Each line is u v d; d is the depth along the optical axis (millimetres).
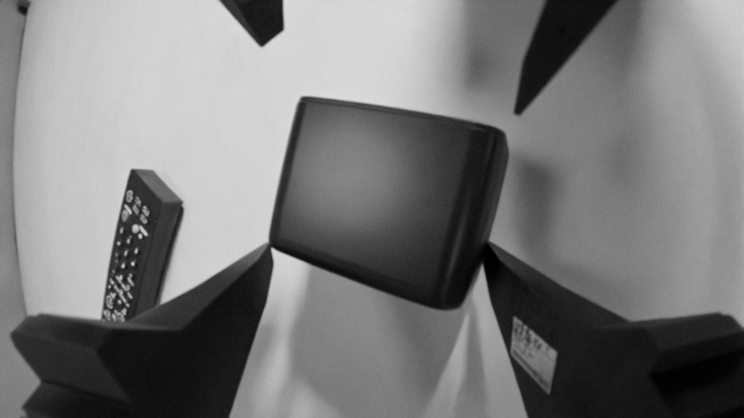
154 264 208
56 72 342
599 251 122
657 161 112
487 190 94
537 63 53
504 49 136
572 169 126
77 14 323
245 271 102
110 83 265
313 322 173
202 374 77
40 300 372
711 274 101
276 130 181
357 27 163
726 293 98
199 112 207
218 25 203
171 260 220
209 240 203
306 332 175
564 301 81
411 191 98
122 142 250
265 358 187
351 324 164
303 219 112
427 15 149
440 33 147
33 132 379
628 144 117
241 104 192
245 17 84
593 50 121
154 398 59
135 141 241
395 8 155
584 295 124
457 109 144
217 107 200
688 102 105
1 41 426
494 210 115
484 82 140
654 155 112
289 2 180
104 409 51
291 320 178
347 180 106
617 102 118
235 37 196
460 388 143
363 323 162
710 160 102
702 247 103
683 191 107
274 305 183
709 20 98
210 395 80
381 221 102
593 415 59
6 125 434
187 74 214
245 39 192
